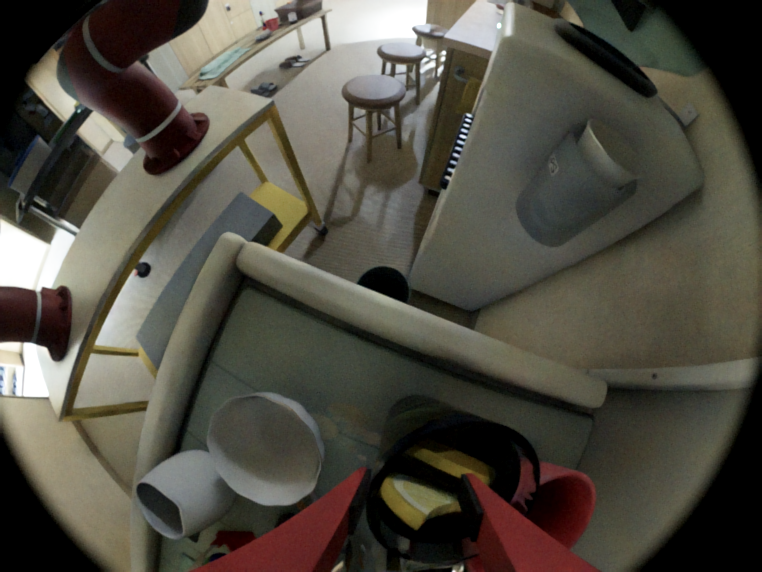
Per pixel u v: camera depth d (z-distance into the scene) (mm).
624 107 130
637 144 150
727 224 84
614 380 197
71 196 548
